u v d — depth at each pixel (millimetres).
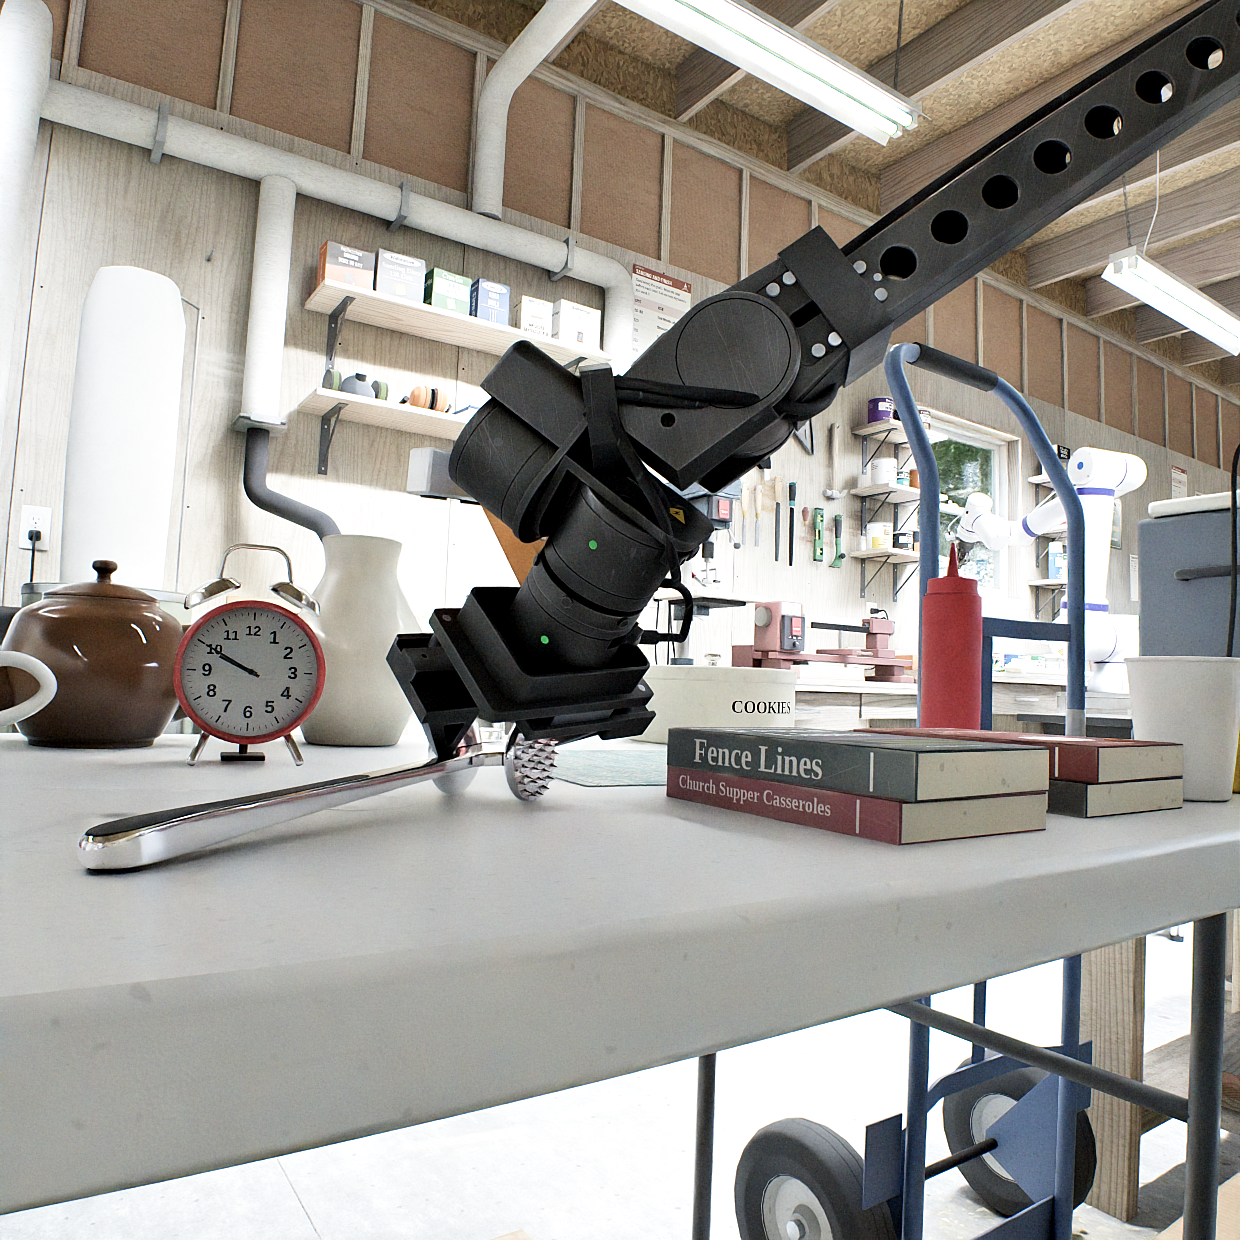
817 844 385
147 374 2109
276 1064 192
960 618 812
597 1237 1283
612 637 431
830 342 383
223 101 2614
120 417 2072
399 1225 1290
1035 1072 1338
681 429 382
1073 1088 1246
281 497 2533
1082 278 5267
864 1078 1860
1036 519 3602
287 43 2741
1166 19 3148
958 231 422
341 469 2778
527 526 426
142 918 230
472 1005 218
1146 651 1423
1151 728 602
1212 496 1356
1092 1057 1404
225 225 2608
